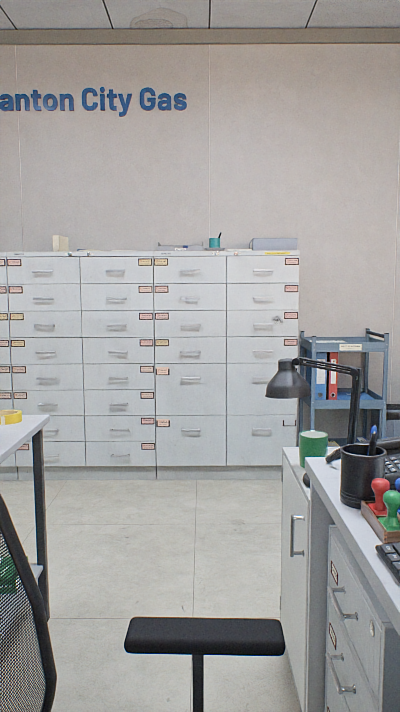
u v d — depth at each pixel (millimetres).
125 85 3517
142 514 2901
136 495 3169
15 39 3459
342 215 3614
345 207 3608
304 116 3540
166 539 2609
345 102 3531
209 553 2469
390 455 1200
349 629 1117
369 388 3749
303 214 3613
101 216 3613
